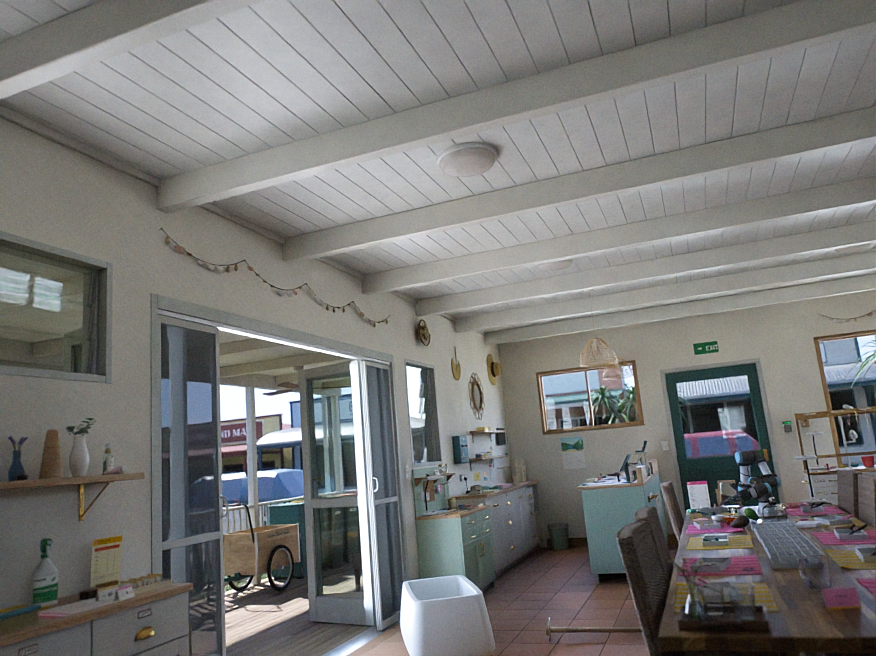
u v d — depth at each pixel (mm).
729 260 5960
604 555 6493
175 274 3729
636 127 3569
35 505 2755
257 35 2549
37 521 2752
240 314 4224
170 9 2155
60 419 2923
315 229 4677
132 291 3418
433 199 4321
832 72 3177
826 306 8355
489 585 6724
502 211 4224
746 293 8098
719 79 3155
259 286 4459
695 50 2733
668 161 3898
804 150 3643
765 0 2600
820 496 6046
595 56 2882
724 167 3781
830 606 2097
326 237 4667
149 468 3349
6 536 2622
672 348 8938
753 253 5897
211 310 3963
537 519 9165
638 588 2264
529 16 2577
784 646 1850
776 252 5831
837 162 4283
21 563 2662
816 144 3625
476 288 6733
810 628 1911
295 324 4802
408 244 5178
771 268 6933
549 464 9289
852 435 7601
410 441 6373
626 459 6564
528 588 6536
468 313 7886
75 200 3169
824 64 3101
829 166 4339
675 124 3573
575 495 9101
